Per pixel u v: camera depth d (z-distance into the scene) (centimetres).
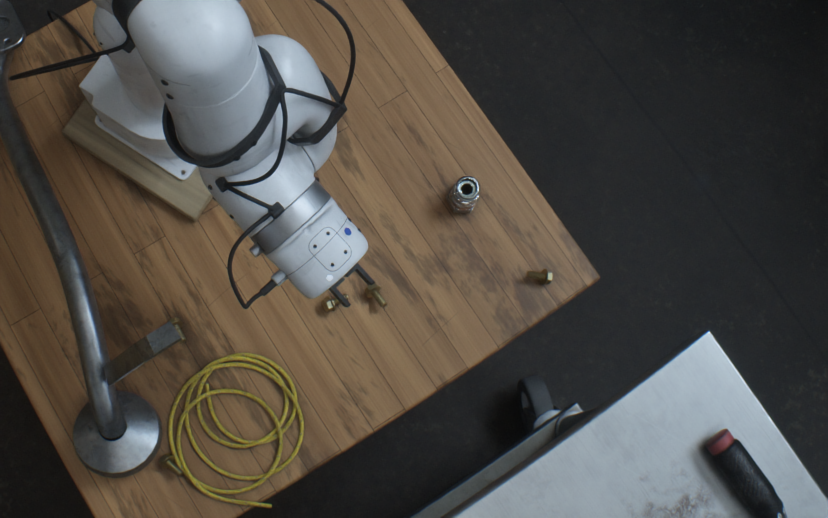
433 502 132.3
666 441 86.9
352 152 117.5
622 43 190.4
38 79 121.1
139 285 110.9
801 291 170.0
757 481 82.4
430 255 112.4
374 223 114.0
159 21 69.5
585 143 182.2
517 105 185.3
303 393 106.0
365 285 111.0
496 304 110.0
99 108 110.1
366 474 158.3
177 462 102.4
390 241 113.1
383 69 121.7
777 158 180.5
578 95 186.1
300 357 107.7
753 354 165.5
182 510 100.6
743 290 170.4
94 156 117.1
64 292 101.6
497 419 162.0
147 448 100.1
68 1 193.9
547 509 84.6
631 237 174.8
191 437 103.5
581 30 191.5
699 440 86.8
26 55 122.4
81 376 106.5
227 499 100.8
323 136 87.6
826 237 174.0
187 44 69.0
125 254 112.3
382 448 160.1
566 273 111.4
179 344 108.2
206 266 111.9
